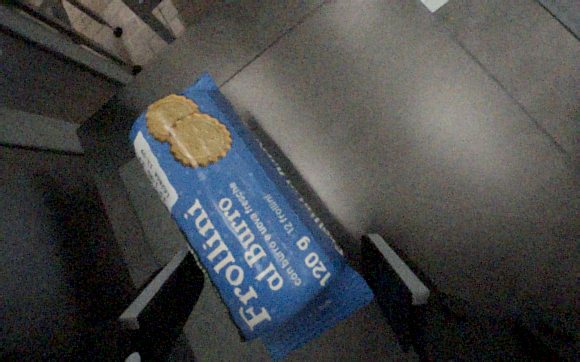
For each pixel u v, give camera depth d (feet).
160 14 4.233
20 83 1.128
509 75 0.585
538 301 0.312
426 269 0.352
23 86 1.132
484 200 0.339
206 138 0.277
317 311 0.298
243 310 0.231
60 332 0.745
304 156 0.421
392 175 0.377
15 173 0.887
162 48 4.149
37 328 0.707
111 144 0.951
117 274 0.996
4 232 0.766
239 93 0.471
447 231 0.349
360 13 0.415
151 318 0.200
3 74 1.081
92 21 4.743
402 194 0.370
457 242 0.344
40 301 0.746
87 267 0.914
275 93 0.448
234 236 0.240
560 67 0.558
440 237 0.351
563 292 0.306
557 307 0.306
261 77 0.460
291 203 0.280
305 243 0.252
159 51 4.163
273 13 0.791
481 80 0.353
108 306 0.900
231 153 0.279
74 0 3.698
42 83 1.235
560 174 0.317
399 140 0.378
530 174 0.327
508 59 0.589
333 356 0.378
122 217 0.901
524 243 0.322
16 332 0.667
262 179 0.277
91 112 1.417
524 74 0.577
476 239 0.338
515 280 0.321
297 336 0.301
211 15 0.864
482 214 0.338
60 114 1.221
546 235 0.316
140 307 0.198
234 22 0.833
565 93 0.551
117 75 1.829
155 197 0.508
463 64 0.362
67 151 1.107
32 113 1.093
